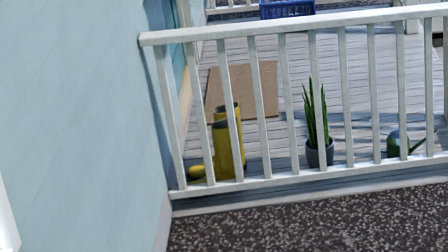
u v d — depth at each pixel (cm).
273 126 395.0
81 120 208.8
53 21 192.8
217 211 328.7
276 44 493.9
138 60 292.1
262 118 317.7
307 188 342.2
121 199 244.7
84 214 203.2
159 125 320.8
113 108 245.2
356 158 364.4
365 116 401.6
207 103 418.0
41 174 172.9
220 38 297.8
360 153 368.0
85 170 207.8
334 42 493.4
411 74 446.2
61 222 183.9
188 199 337.4
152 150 301.1
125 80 265.9
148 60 312.2
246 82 440.4
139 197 270.2
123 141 255.2
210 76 449.4
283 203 333.5
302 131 389.3
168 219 319.1
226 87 308.9
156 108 319.3
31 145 169.1
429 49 319.6
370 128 389.8
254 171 356.6
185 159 368.2
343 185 343.5
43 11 186.3
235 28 298.0
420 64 458.4
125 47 272.3
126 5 280.8
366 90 429.2
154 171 301.5
